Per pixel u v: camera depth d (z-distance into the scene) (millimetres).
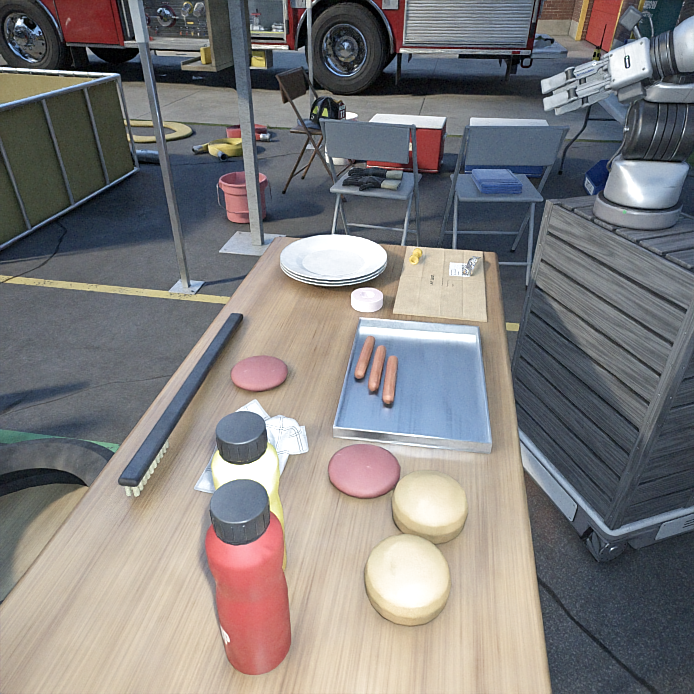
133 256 3202
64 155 3690
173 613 631
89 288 2869
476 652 596
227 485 494
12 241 3276
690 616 1419
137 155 4750
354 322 1161
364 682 571
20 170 3330
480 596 649
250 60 7556
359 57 7344
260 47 7323
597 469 1437
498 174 2845
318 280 1262
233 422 564
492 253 1456
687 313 1105
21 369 2280
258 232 3286
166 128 5864
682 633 1383
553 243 1440
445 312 1189
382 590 608
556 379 1527
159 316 2639
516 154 2532
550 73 9154
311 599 644
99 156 4053
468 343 1091
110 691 565
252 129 2985
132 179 4403
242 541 474
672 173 1226
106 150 4129
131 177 4445
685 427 1284
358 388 969
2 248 3208
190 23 7512
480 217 3751
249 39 2985
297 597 646
